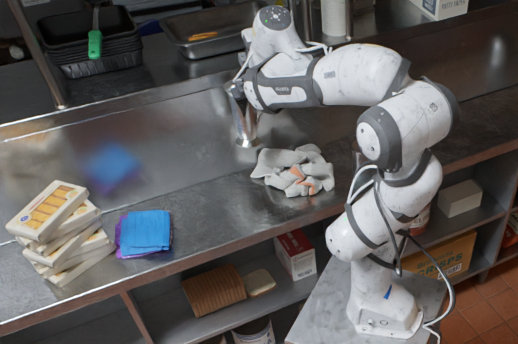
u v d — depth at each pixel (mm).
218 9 1616
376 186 1148
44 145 1428
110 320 1914
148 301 1972
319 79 1083
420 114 998
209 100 1579
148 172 1637
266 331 2151
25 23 1235
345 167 1849
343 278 1671
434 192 1100
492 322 2667
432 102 1014
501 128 2035
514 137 2008
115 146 1529
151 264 1548
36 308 1437
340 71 1047
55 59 1409
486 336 2615
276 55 1223
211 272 1923
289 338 1531
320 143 1901
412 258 2307
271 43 1205
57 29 1487
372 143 987
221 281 1899
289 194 1722
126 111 1477
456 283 2799
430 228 2281
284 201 1733
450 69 1977
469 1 1888
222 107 1615
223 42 1555
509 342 2603
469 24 1880
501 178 2321
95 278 1507
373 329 1555
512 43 2047
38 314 1442
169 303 1973
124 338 1875
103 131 1482
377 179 1150
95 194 1597
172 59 1561
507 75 2153
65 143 1452
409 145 1008
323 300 1617
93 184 1573
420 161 1045
